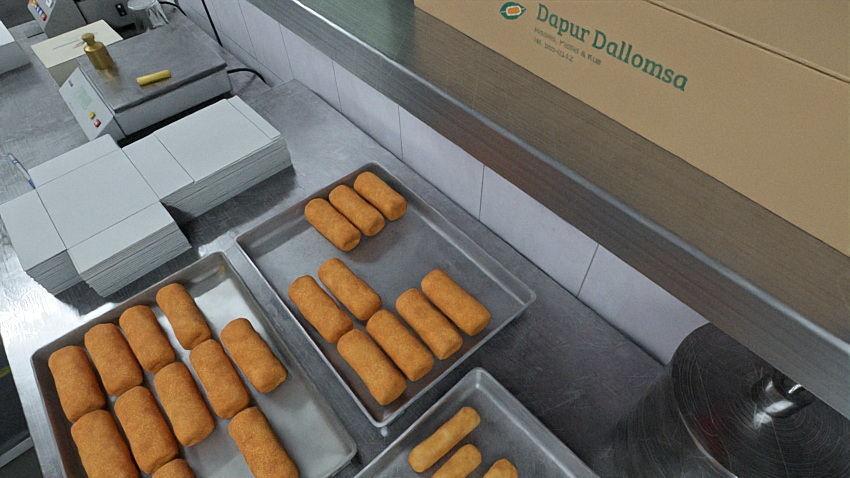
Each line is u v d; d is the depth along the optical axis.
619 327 0.652
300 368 0.577
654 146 0.220
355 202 0.734
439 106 0.262
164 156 0.786
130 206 0.716
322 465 0.534
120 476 0.503
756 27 0.172
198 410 0.546
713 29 0.176
